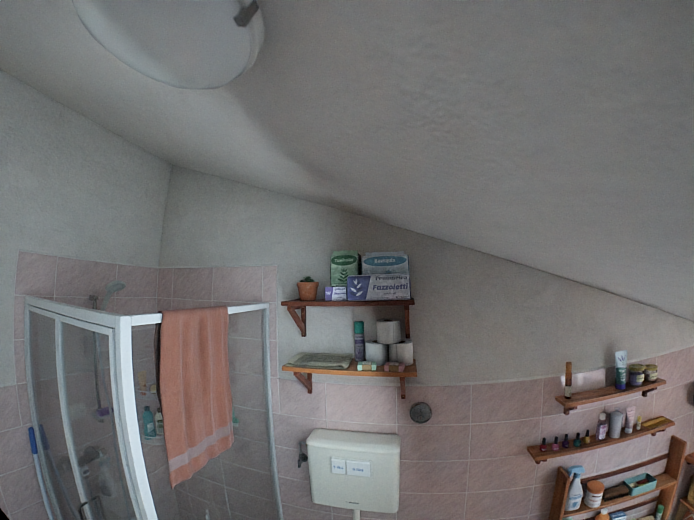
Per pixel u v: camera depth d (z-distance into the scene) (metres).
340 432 1.059
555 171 0.362
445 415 1.019
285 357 1.221
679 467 0.590
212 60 0.259
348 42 0.270
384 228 1.240
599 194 0.359
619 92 0.183
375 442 0.969
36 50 0.371
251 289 1.315
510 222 0.653
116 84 0.527
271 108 0.487
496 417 0.970
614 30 0.134
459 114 0.333
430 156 0.479
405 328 1.082
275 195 1.396
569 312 0.994
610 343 0.918
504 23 0.181
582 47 0.165
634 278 0.651
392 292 1.002
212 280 1.377
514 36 0.189
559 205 0.457
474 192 0.562
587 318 0.969
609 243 0.510
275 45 0.304
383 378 1.113
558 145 0.304
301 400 1.157
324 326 1.211
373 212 1.106
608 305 0.954
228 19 0.220
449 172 0.514
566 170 0.346
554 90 0.226
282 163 0.838
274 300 1.278
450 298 1.121
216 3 0.198
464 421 0.996
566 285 1.019
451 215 0.782
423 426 1.028
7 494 0.341
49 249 0.820
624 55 0.147
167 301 1.421
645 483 0.661
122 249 1.237
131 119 0.819
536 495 0.836
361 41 0.263
